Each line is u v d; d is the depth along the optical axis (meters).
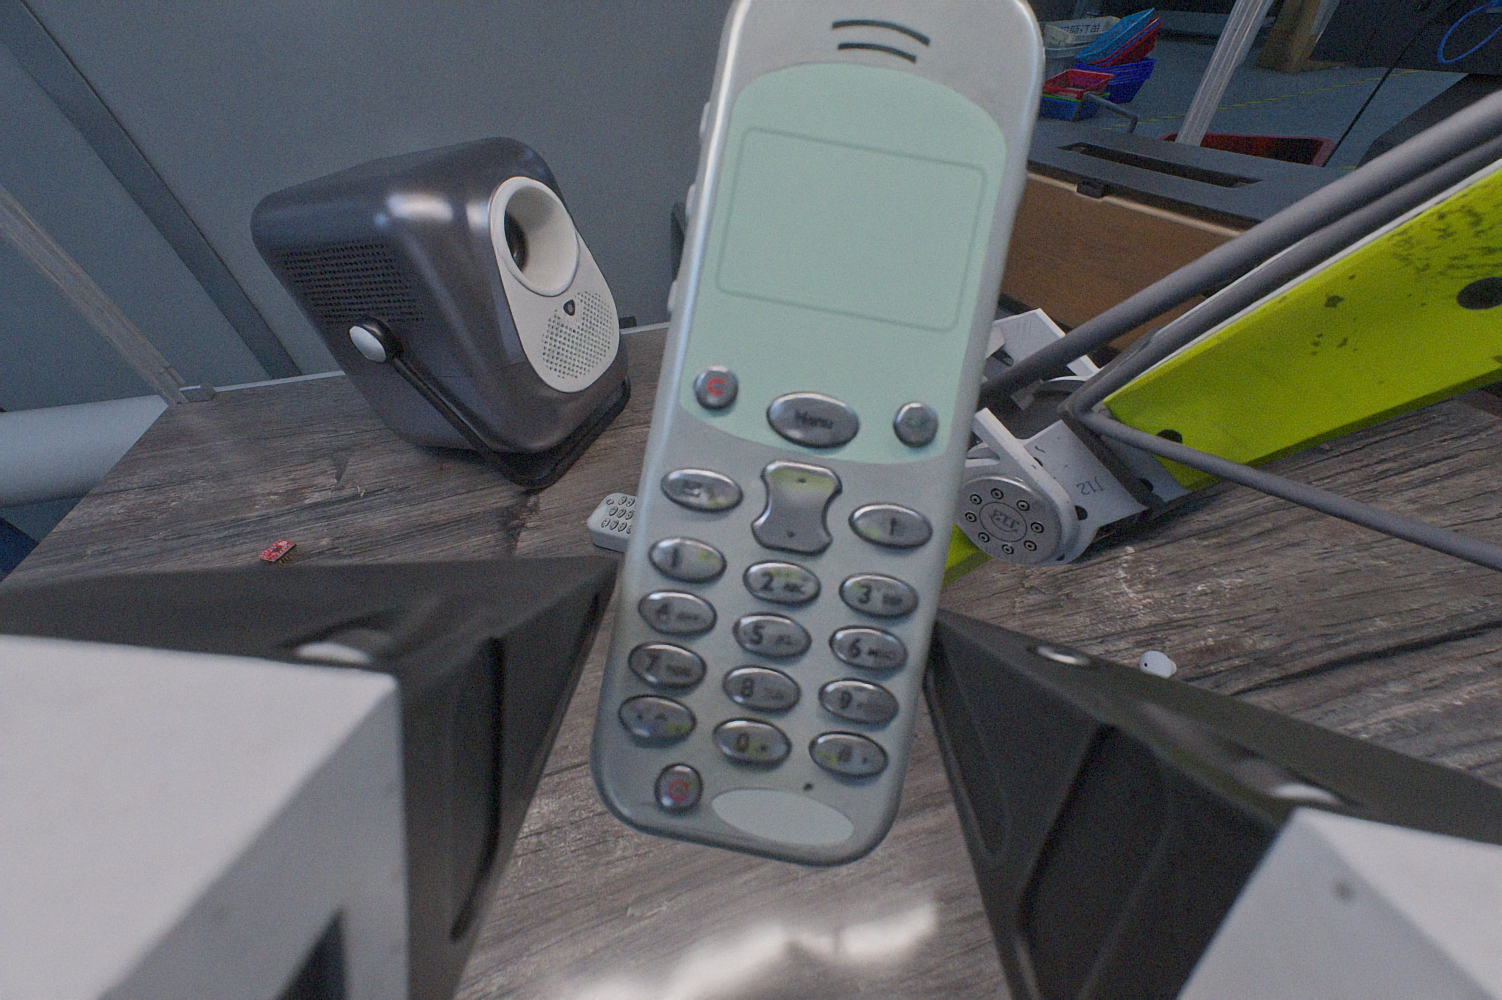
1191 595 0.438
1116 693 0.060
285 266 0.468
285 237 0.450
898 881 0.317
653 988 0.292
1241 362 0.160
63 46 0.886
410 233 0.408
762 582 0.085
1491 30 1.281
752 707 0.086
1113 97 4.549
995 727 0.067
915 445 0.085
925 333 0.086
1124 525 0.250
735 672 0.086
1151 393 0.178
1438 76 4.283
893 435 0.086
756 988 0.290
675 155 1.120
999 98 0.085
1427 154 0.084
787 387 0.086
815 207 0.086
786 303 0.086
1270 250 0.093
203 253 1.060
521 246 0.505
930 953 0.296
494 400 0.485
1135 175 0.395
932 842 0.330
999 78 0.085
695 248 0.086
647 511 0.087
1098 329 0.108
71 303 0.615
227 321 1.141
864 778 0.086
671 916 0.312
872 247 0.086
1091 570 0.459
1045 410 0.243
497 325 0.455
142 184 0.987
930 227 0.085
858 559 0.086
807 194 0.086
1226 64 0.708
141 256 1.052
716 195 0.086
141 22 0.883
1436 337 0.136
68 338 1.112
